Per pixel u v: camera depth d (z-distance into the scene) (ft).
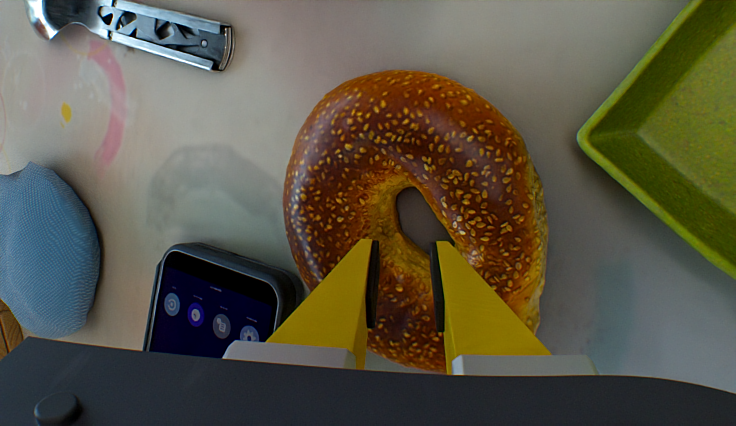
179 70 0.847
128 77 0.923
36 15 0.985
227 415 0.211
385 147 0.537
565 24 0.517
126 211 0.942
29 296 0.937
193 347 0.731
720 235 0.407
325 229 0.580
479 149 0.492
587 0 0.503
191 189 0.841
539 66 0.533
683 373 0.461
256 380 0.232
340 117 0.563
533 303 0.513
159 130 0.881
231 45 0.774
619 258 0.492
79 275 0.921
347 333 0.330
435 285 0.412
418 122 0.516
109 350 0.261
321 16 0.684
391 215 0.593
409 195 0.622
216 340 0.710
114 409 0.217
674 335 0.463
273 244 0.747
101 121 0.975
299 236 0.602
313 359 0.288
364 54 0.650
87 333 1.033
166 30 0.848
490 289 0.379
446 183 0.507
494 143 0.492
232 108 0.783
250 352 0.299
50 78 1.071
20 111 1.148
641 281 0.480
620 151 0.453
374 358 0.658
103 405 0.220
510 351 0.294
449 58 0.588
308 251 0.596
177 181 0.860
